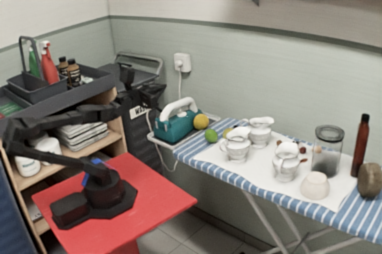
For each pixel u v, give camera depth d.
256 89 1.564
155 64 1.996
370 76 1.153
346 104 1.270
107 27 2.149
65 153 1.646
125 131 1.817
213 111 1.813
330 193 1.032
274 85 1.486
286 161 1.068
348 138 1.317
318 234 1.318
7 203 1.379
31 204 1.717
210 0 1.543
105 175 1.050
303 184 1.039
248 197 1.324
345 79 1.235
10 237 1.422
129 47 2.109
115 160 1.353
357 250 1.462
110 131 1.818
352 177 1.086
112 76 1.631
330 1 1.152
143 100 1.116
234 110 1.708
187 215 2.311
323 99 1.338
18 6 1.669
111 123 1.806
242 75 1.589
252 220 1.923
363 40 1.120
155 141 1.457
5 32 1.658
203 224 2.218
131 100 1.070
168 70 1.937
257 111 1.608
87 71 1.810
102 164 1.069
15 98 1.553
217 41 1.613
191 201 1.097
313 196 1.008
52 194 1.174
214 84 1.735
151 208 1.081
